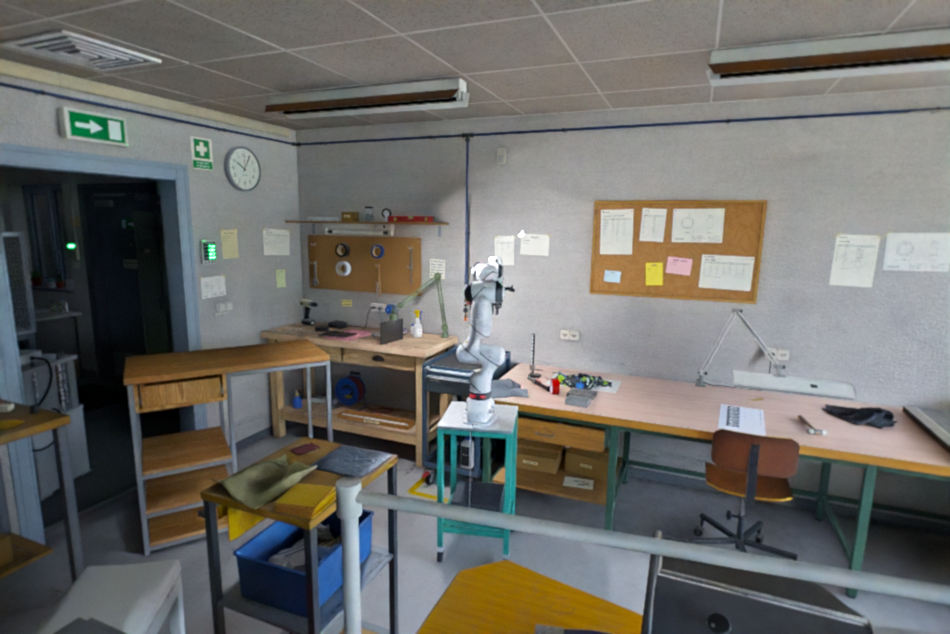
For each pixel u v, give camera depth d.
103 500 3.408
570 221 3.718
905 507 3.210
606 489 3.250
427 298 4.251
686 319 3.524
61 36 2.225
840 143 3.054
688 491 3.629
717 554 0.555
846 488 3.316
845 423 2.820
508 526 0.617
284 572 1.728
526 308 3.943
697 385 3.439
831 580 0.525
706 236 3.387
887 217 3.024
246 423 4.244
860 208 3.066
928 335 3.036
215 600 1.804
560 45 2.264
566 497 3.181
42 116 2.771
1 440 2.165
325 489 1.703
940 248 2.953
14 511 2.799
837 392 2.696
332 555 1.818
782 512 3.378
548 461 3.443
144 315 4.856
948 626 2.425
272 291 4.390
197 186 3.657
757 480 2.788
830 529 3.194
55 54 2.428
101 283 5.884
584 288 3.753
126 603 1.791
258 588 1.788
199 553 2.880
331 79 2.857
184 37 2.232
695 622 0.820
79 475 3.725
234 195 3.953
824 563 2.869
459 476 3.799
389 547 2.079
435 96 2.793
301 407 4.442
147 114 3.229
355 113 3.201
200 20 2.039
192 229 3.634
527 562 2.842
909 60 2.112
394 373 4.485
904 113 2.876
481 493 2.918
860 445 2.536
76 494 3.478
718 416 2.898
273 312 4.420
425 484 3.675
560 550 2.951
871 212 3.049
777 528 3.197
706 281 3.429
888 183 2.998
